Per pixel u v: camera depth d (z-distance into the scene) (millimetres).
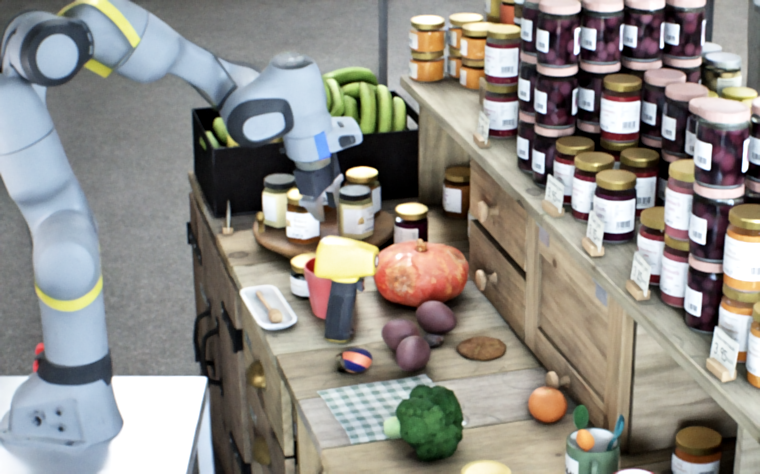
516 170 2919
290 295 3084
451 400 2518
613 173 2605
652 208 2461
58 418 2548
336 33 7420
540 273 2812
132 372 4117
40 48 2288
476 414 2669
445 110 3243
